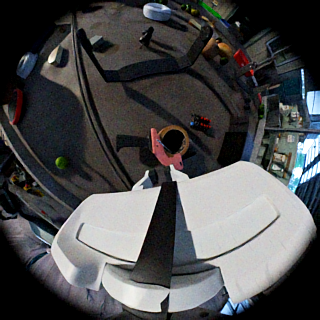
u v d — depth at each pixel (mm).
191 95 234
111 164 224
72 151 191
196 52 112
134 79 180
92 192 249
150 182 97
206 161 325
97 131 203
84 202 55
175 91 220
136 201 51
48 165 160
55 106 117
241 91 271
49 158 157
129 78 170
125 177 265
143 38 91
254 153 405
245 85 258
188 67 193
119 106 199
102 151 206
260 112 340
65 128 161
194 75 208
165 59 164
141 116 224
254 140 428
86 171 224
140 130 236
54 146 158
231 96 267
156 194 53
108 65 135
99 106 181
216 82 231
